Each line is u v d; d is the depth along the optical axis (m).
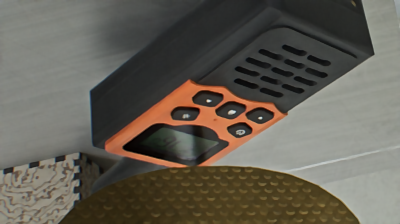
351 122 0.471
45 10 0.332
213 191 0.274
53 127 0.419
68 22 0.342
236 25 0.303
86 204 0.260
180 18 0.329
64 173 0.444
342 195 0.579
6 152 0.435
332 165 0.523
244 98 0.337
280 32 0.303
